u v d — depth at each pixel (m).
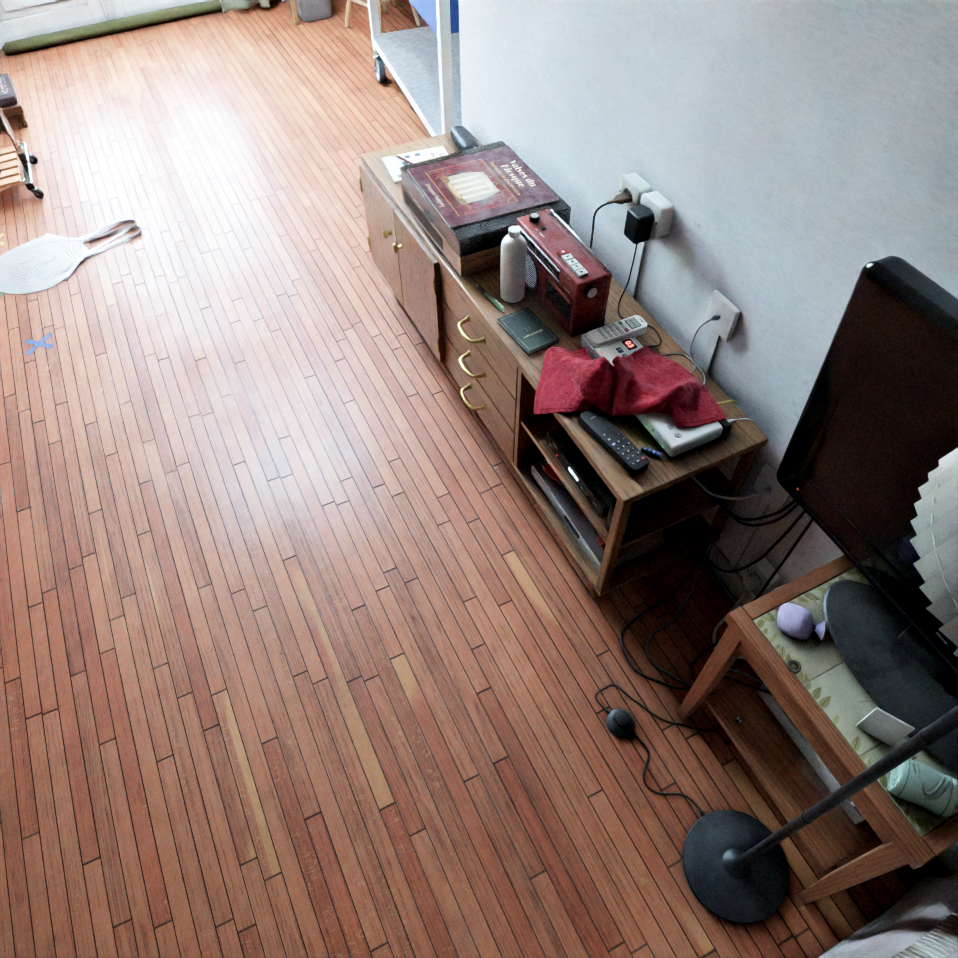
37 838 1.610
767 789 1.511
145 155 3.421
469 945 1.483
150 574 2.027
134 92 3.830
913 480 1.127
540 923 1.505
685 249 1.647
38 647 1.895
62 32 4.201
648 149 1.636
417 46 3.589
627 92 1.628
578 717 1.772
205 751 1.729
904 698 1.239
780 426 1.570
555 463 1.811
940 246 1.084
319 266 2.870
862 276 1.050
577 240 1.756
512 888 1.546
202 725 1.768
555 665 1.854
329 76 3.900
